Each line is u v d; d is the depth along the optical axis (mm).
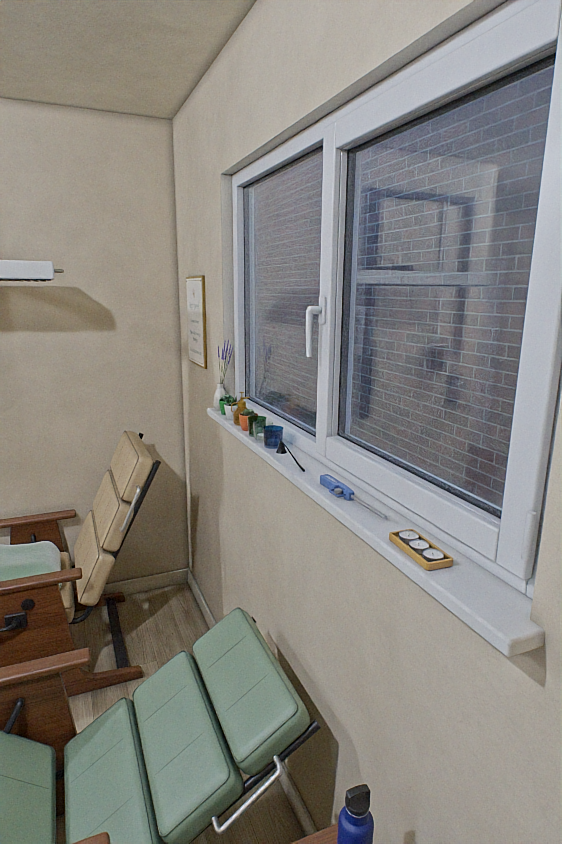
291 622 1734
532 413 796
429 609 1037
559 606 754
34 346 2645
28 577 2184
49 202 2529
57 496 2856
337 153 1269
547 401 771
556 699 773
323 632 1508
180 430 3042
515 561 852
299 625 1672
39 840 1377
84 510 2931
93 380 2793
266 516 1869
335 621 1430
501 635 771
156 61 1975
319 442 1477
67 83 2193
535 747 818
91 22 1690
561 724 769
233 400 2009
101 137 2552
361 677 1321
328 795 1577
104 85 2212
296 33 1342
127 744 1572
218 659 1656
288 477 1466
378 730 1265
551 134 726
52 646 2255
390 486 1167
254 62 1611
